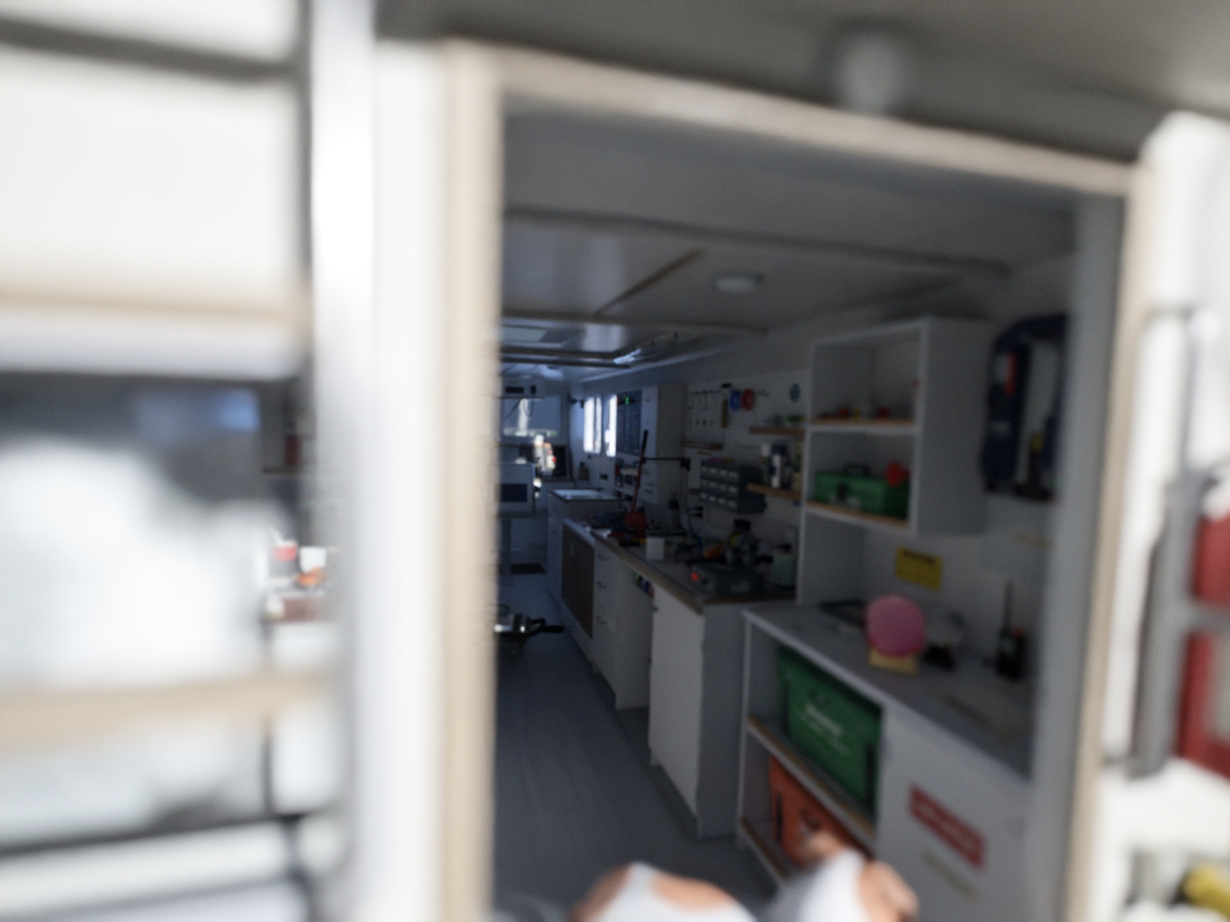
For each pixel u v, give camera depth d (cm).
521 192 121.9
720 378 341.8
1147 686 83.5
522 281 200.4
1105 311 85.0
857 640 190.1
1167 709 81.8
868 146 71.7
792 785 204.1
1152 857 90.6
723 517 337.5
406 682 61.9
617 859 219.2
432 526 61.4
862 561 228.7
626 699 334.4
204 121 53.3
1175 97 81.4
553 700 342.3
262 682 44.0
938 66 72.6
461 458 60.2
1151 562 88.9
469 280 59.0
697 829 236.6
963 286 184.1
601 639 357.2
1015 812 117.4
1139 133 81.7
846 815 169.4
